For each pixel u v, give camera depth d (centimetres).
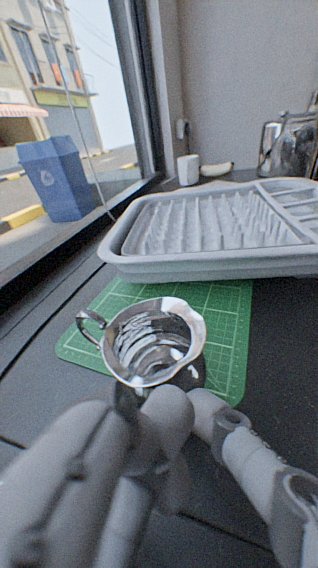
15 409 19.4
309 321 22.6
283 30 86.0
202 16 89.7
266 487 6.4
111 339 14.0
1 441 17.4
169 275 26.5
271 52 90.5
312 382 17.6
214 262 24.5
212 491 13.3
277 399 17.0
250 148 113.3
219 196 44.2
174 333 19.0
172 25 85.6
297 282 27.9
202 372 14.1
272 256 21.5
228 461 7.9
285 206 32.4
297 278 28.6
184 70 101.6
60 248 41.8
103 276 36.3
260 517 12.2
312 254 20.9
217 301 26.9
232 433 8.3
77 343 24.6
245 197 43.7
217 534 11.9
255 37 89.2
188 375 13.0
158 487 7.1
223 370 19.4
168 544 11.8
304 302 24.9
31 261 37.1
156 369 18.2
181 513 12.9
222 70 98.0
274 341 21.3
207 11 88.5
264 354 20.3
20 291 34.3
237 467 7.4
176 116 99.1
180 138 108.6
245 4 84.7
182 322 15.1
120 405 5.3
